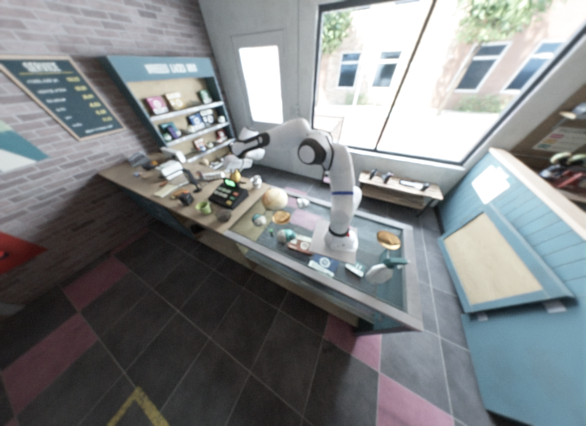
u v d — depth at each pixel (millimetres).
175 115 2031
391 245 946
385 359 1232
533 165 1684
